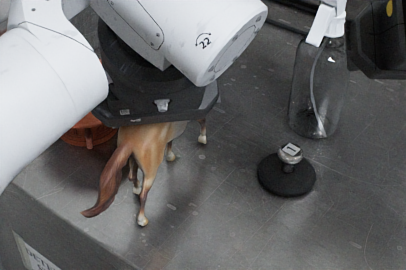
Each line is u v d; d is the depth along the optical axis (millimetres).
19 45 279
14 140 271
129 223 626
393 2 357
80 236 624
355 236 619
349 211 647
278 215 641
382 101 804
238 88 814
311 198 661
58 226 648
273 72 847
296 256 598
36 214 682
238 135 740
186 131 743
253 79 832
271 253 601
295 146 661
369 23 387
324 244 611
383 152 723
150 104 436
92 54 292
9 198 712
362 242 613
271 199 659
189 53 323
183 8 317
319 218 639
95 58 293
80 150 710
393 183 682
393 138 744
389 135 749
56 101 283
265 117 768
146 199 654
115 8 343
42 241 723
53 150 709
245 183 677
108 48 392
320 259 596
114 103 476
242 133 743
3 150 268
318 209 649
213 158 707
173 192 663
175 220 632
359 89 823
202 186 671
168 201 652
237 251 602
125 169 688
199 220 633
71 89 287
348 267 588
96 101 309
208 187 670
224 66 361
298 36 926
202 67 323
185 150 716
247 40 358
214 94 523
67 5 348
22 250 798
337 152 721
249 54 881
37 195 651
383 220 637
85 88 294
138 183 636
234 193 664
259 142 731
